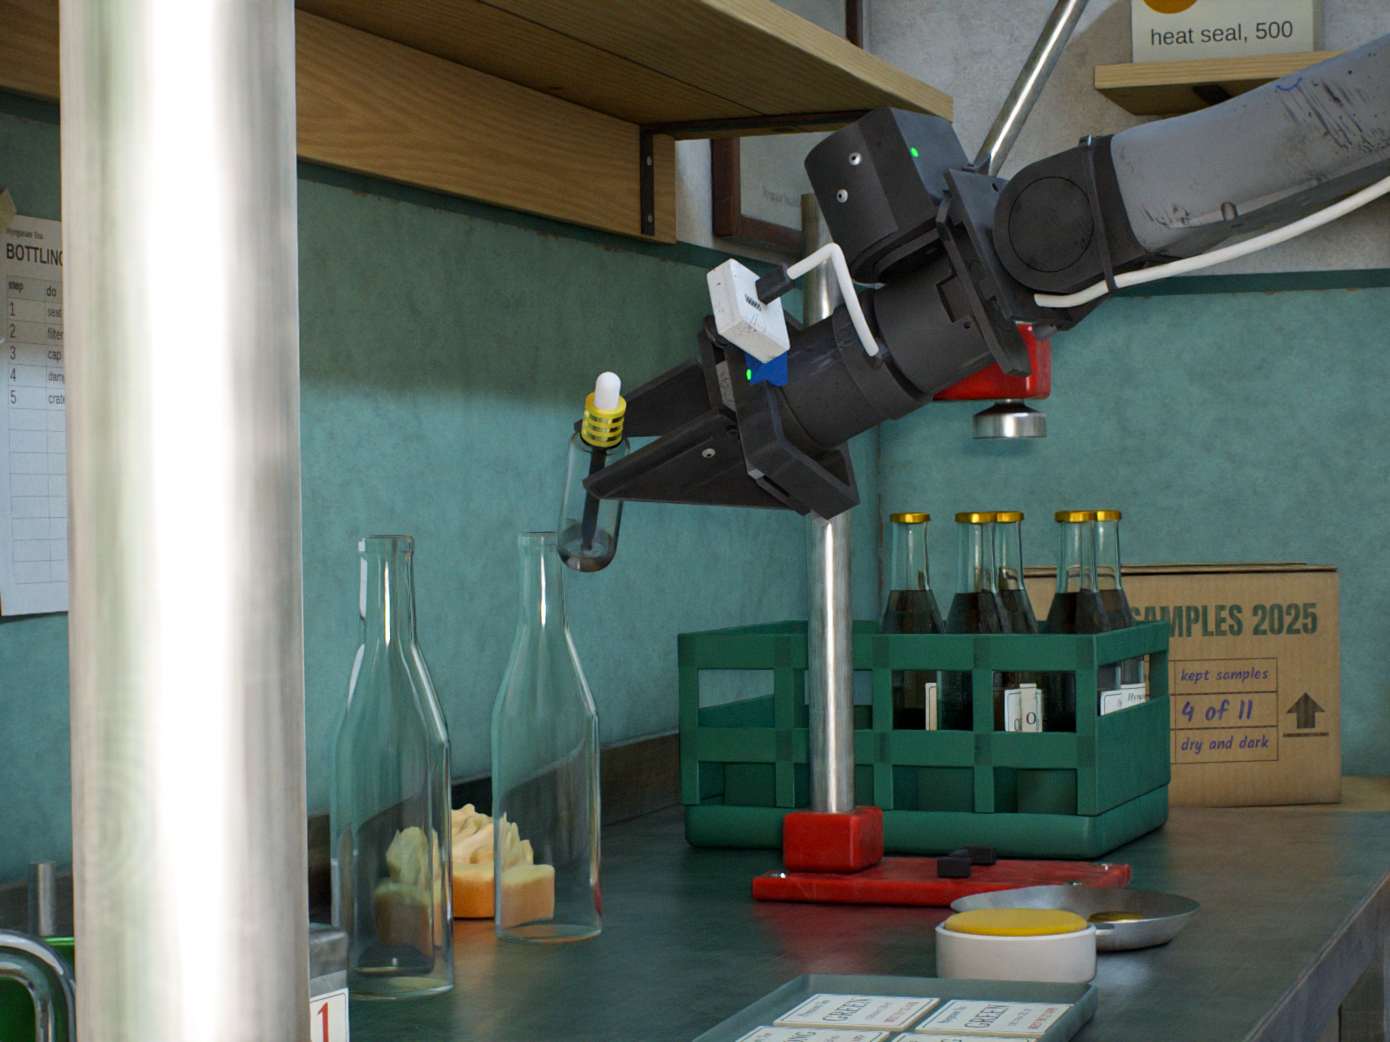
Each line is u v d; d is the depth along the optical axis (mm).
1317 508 2721
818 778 1731
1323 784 2454
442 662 1879
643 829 2085
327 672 1722
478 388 1938
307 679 1697
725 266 1276
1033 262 1259
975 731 1891
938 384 1303
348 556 1750
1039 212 1257
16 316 1404
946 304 1285
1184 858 1866
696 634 1965
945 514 2847
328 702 1723
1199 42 2595
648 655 2244
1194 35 2596
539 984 1410
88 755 209
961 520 1995
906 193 1288
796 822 1719
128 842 207
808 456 1332
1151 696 2069
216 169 207
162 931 207
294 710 213
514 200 1962
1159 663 2067
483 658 1942
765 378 1306
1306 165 1180
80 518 210
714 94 2044
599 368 2151
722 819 1959
